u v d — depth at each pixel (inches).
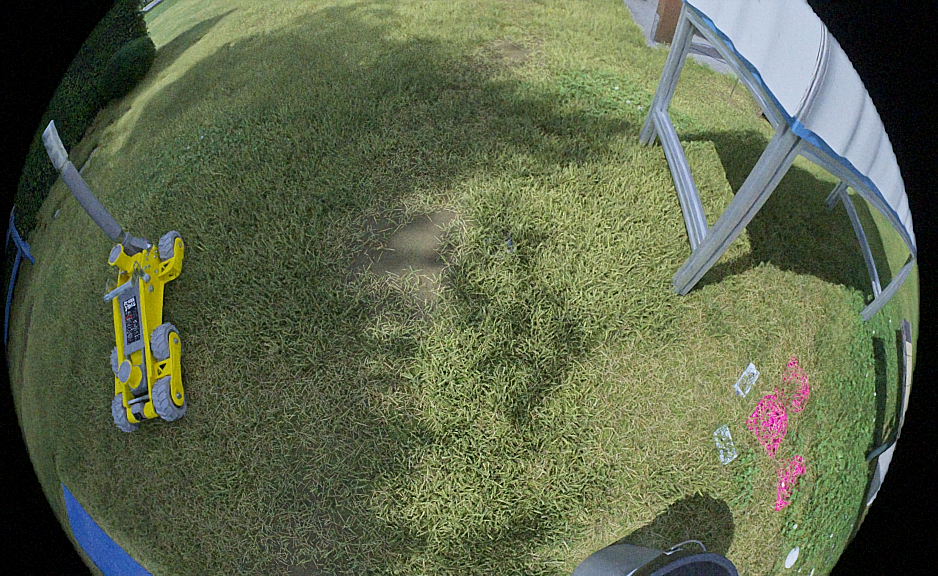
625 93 58.54
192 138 58.21
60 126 54.22
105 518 27.84
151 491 31.55
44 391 33.85
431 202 48.66
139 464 33.07
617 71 63.54
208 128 58.91
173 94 70.37
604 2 84.79
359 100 56.66
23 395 31.76
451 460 34.69
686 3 28.70
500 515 32.78
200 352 40.15
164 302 43.33
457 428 35.98
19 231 44.34
